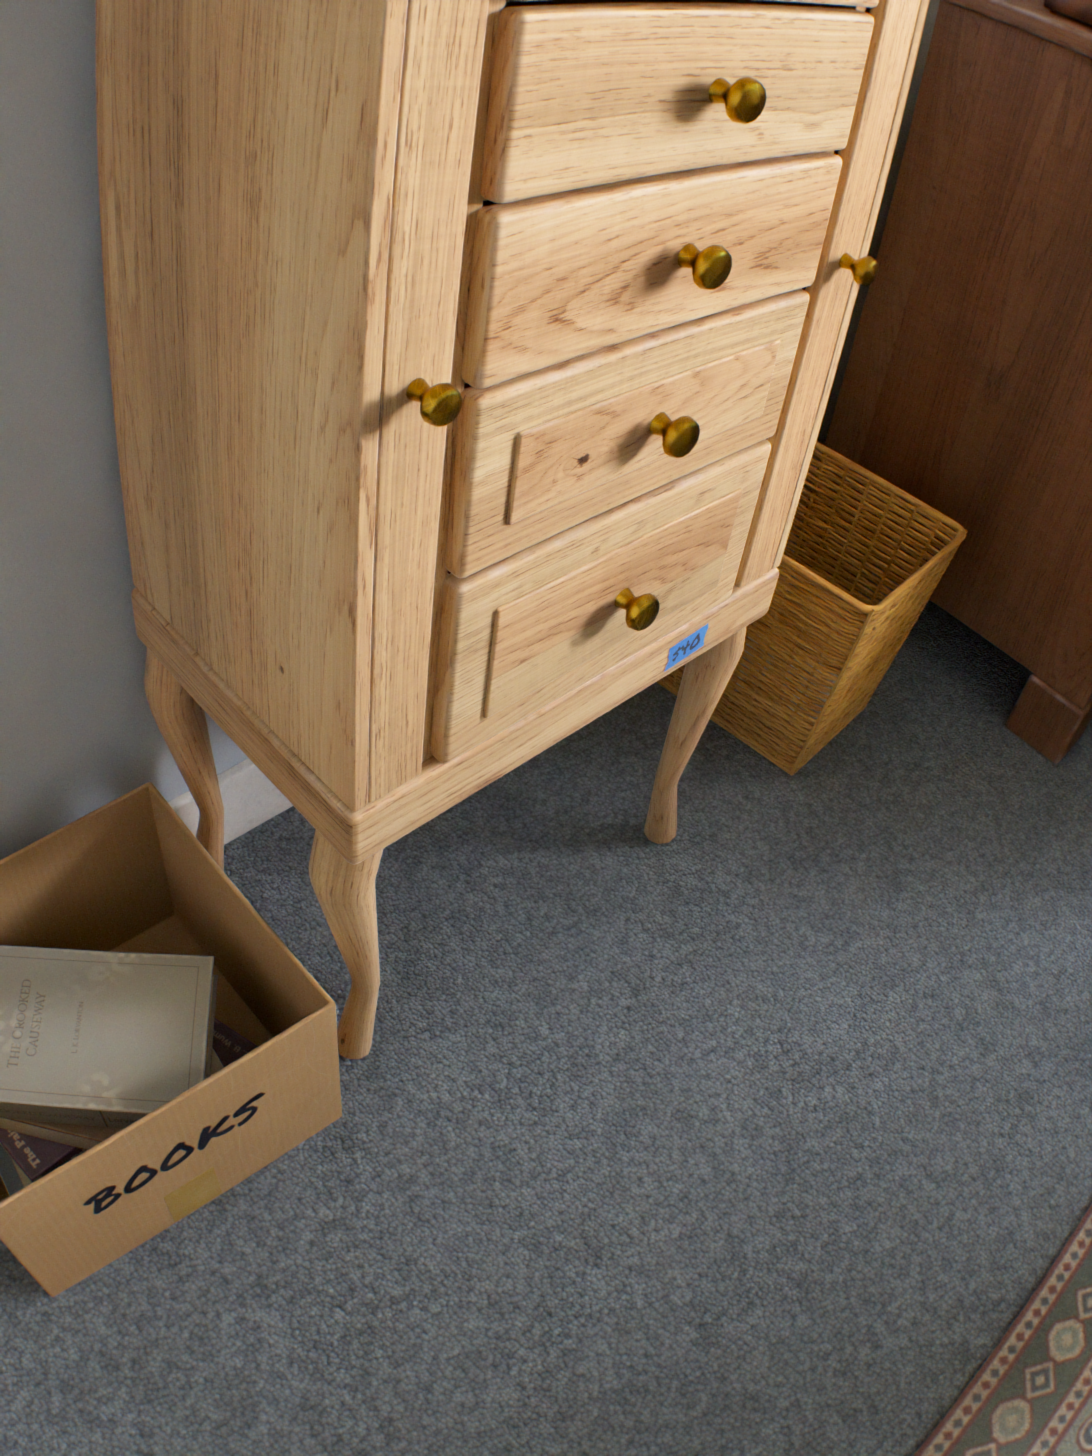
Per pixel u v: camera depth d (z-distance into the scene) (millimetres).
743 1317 854
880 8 585
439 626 682
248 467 623
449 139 450
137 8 503
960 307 1174
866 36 582
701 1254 893
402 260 478
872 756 1322
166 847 974
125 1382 754
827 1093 1012
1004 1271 890
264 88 460
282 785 777
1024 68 966
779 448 823
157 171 559
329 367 521
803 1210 927
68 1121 792
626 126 509
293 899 1100
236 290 552
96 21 542
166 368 648
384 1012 1027
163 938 1041
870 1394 807
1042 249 1063
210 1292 821
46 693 867
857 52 587
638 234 566
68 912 951
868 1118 996
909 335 1241
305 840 1151
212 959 883
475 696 728
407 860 1149
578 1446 766
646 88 500
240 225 523
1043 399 1150
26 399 700
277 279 520
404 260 478
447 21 406
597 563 729
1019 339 1138
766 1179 946
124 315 662
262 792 1127
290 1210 882
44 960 859
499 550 653
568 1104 983
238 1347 792
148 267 612
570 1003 1055
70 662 868
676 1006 1064
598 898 1142
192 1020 843
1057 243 1047
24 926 919
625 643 825
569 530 700
